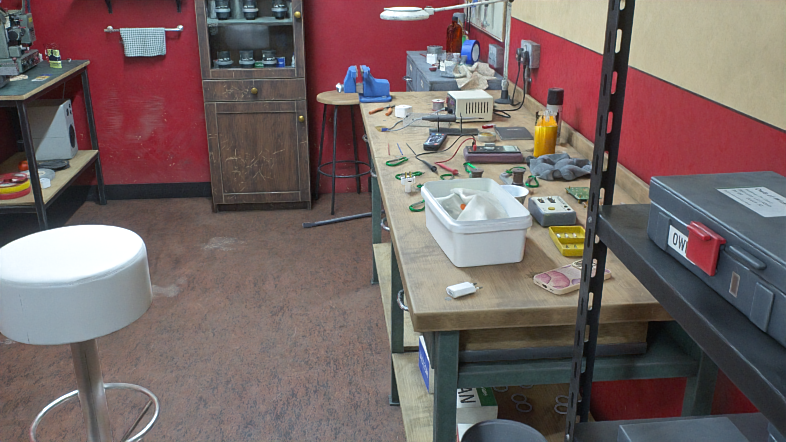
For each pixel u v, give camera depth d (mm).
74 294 1660
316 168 4578
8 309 1675
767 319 639
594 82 2186
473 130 2526
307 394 2605
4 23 3609
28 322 1670
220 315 3150
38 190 3428
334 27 4282
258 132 4148
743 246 672
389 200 1878
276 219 4215
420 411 2172
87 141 4398
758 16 1353
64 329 1680
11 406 2544
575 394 1038
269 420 2465
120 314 1747
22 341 1694
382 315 3145
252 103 4079
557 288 1383
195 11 4185
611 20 864
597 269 996
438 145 2302
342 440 2366
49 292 1642
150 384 2666
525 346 1461
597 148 922
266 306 3225
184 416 2488
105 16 4154
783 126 1291
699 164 1586
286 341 2946
